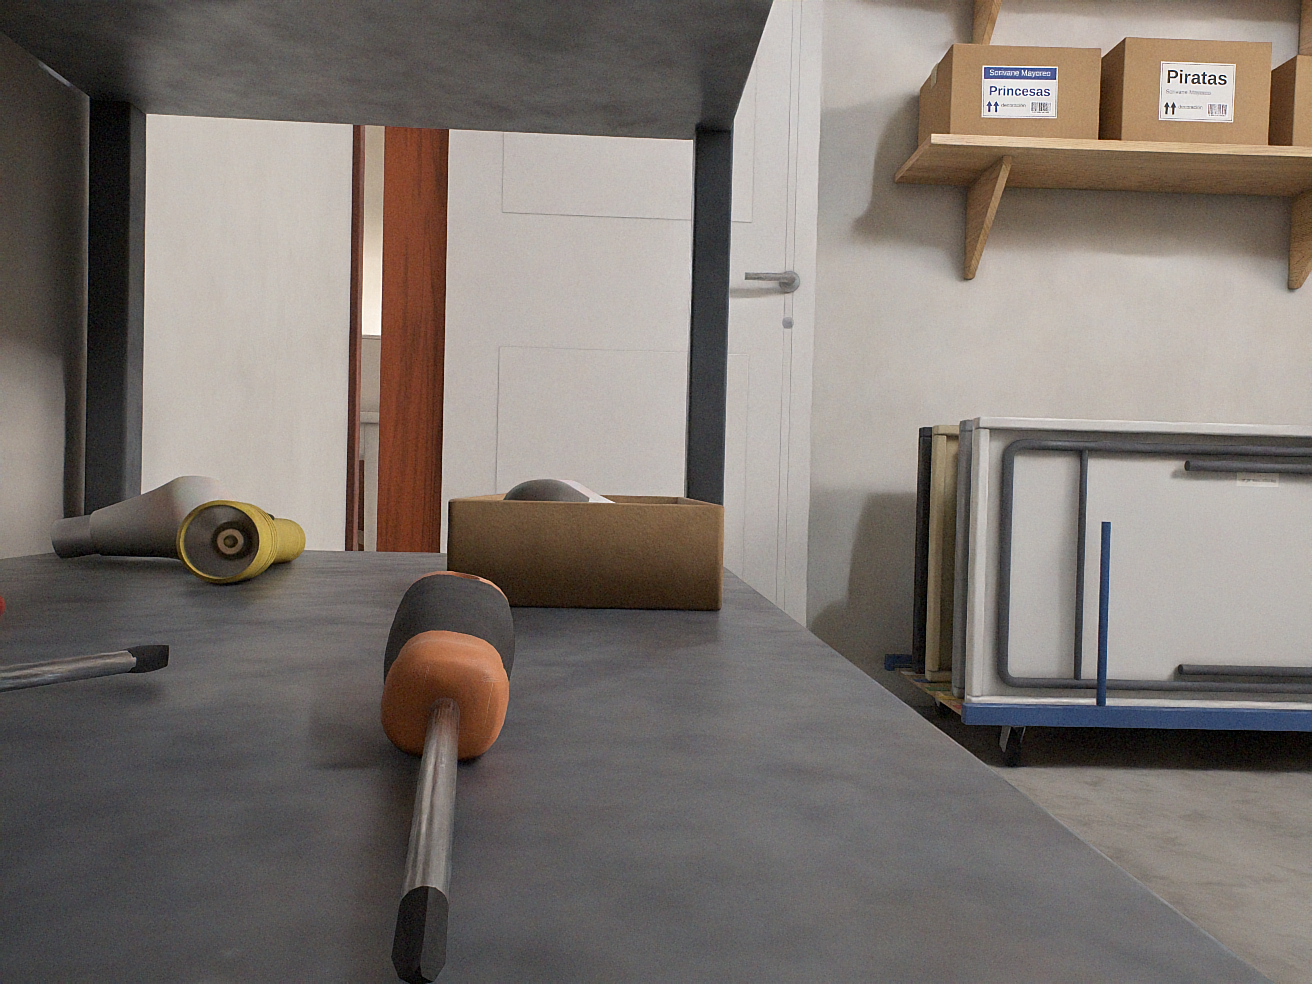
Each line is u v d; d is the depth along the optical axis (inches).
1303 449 86.04
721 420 31.72
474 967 4.98
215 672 12.14
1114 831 70.46
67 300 30.81
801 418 99.33
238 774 8.06
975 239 105.76
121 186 30.71
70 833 6.70
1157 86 97.58
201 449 40.88
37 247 29.20
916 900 5.92
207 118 40.83
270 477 49.10
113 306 30.74
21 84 28.34
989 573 85.77
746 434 99.08
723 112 30.07
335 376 59.97
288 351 51.33
